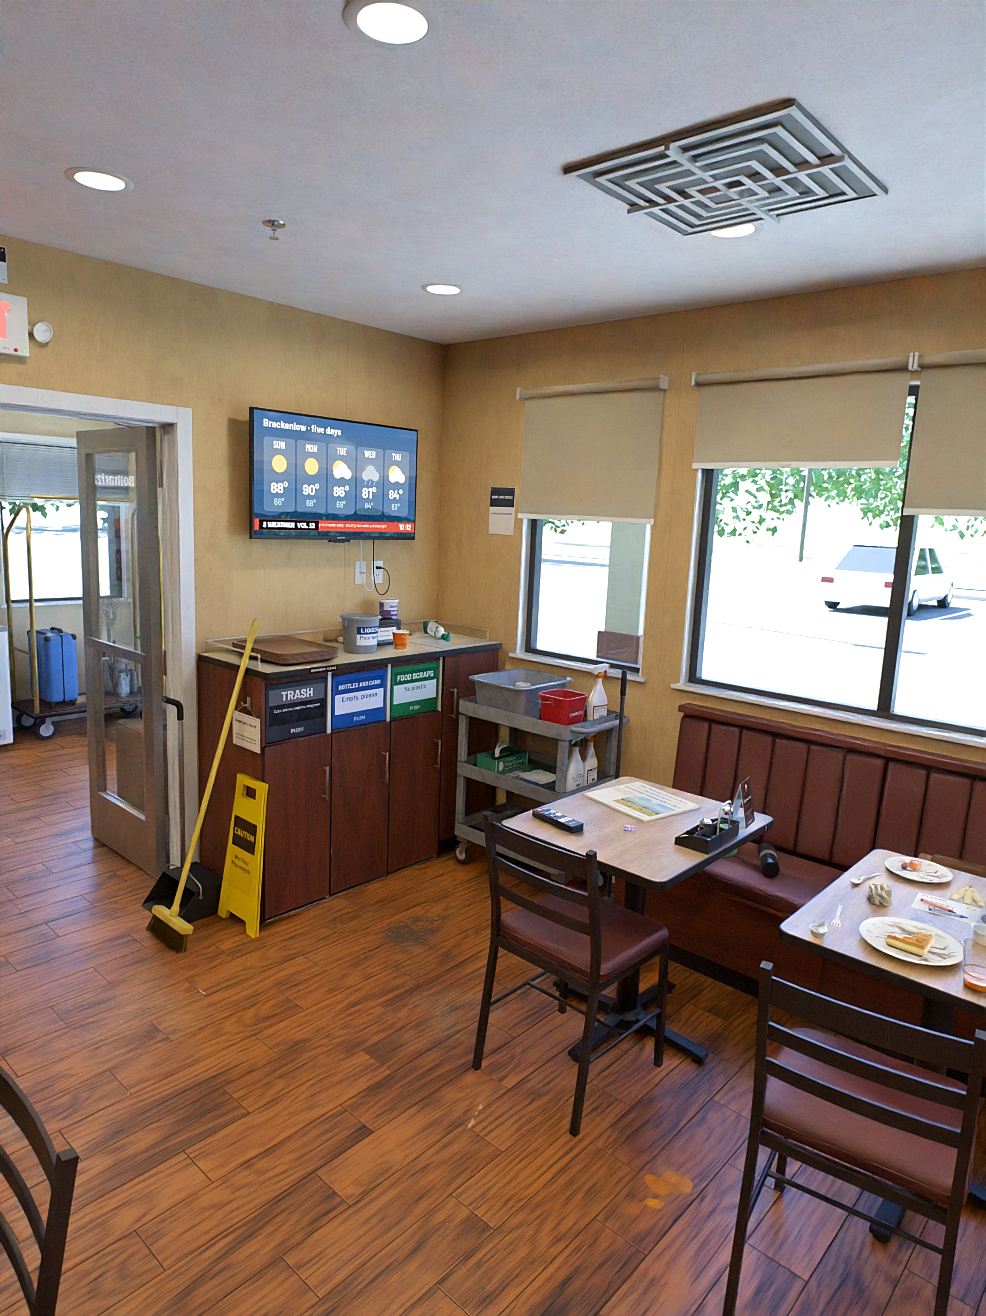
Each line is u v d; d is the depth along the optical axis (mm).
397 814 3940
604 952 2418
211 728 3604
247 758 3427
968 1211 2151
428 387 4396
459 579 4529
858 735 3177
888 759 3079
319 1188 2135
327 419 3839
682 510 3588
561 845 2529
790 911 2870
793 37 1511
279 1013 2861
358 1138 2310
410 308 3671
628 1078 2606
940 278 2849
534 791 3691
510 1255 1966
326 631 4131
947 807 2908
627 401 3709
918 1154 1687
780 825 3306
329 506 3916
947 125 1813
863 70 1610
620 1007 2853
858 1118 1784
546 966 2443
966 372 2814
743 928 3032
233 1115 2376
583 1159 2270
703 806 2931
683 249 2715
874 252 2664
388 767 3853
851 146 1932
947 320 2847
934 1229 2091
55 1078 2496
